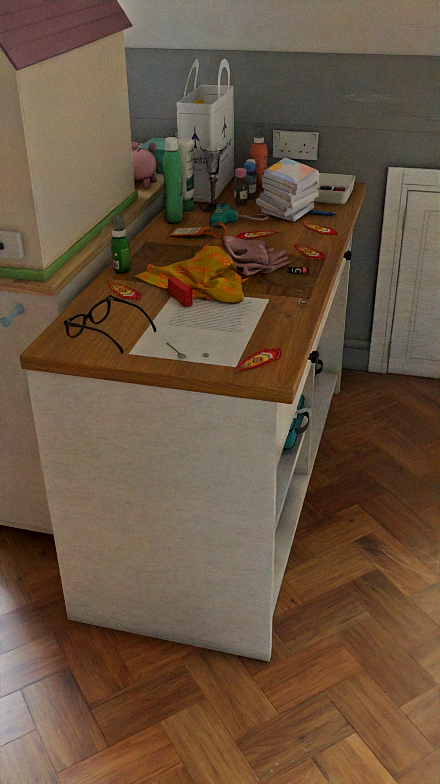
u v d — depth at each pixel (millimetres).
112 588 1779
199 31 2333
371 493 2268
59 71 1621
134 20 2326
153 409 1479
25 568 2031
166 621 1790
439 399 2690
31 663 1776
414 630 1840
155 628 1813
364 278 2691
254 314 1613
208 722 1641
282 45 2342
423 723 1631
